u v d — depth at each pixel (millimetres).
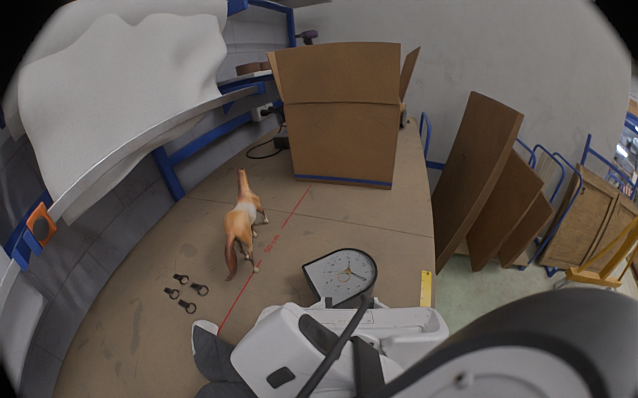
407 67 440
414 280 369
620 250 490
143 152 279
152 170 556
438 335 149
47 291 186
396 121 439
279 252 442
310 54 355
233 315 338
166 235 511
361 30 963
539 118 859
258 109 899
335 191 594
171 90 289
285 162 763
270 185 647
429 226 469
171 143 604
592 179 671
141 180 521
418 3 692
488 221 1190
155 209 604
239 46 720
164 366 252
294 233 481
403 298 345
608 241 736
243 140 1004
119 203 453
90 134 169
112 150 222
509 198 971
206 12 261
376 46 312
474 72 903
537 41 469
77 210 174
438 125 1288
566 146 840
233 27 621
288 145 843
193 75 334
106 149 211
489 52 747
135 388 204
